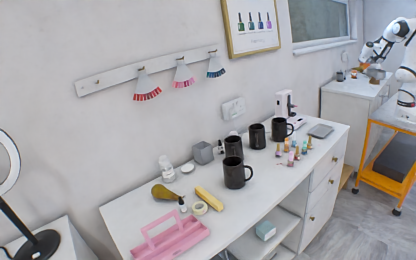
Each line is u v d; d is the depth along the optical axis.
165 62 0.901
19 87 0.578
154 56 0.879
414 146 1.622
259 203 0.766
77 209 0.812
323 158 0.972
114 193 0.914
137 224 0.748
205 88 1.086
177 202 0.839
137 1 0.760
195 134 1.120
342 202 1.668
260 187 0.845
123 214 0.804
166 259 0.583
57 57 0.638
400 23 1.071
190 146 1.119
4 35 0.517
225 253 0.873
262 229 1.025
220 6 1.008
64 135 0.724
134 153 0.934
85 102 0.750
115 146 0.871
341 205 1.641
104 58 0.752
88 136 0.788
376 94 1.515
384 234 1.256
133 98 0.831
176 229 0.704
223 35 1.069
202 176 0.974
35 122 0.641
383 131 2.544
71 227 0.726
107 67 0.770
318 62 1.771
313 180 0.968
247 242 1.032
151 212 0.802
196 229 0.690
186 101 1.037
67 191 0.771
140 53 0.837
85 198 0.829
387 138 2.371
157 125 0.973
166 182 0.970
